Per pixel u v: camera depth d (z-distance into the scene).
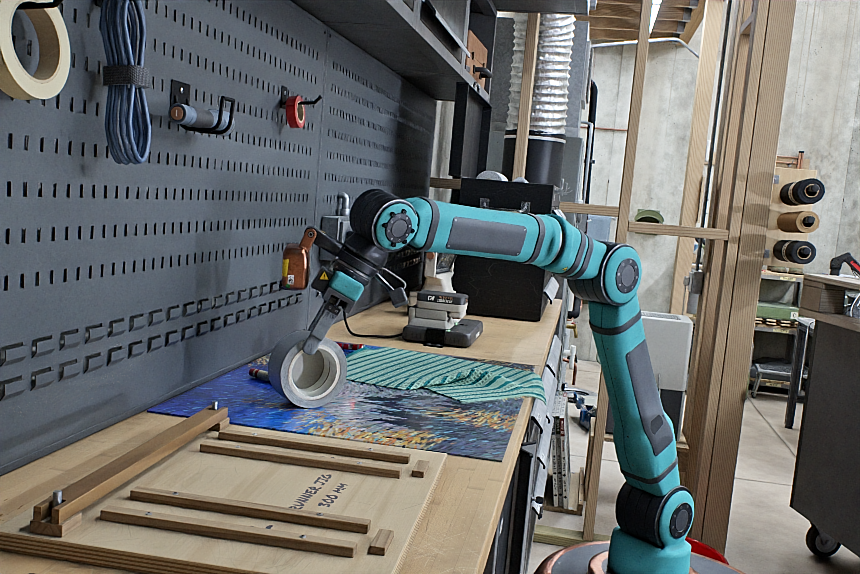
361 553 0.776
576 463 4.331
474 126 2.891
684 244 5.037
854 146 6.697
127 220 1.132
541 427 1.884
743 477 4.338
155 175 1.192
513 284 2.492
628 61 6.955
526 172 3.589
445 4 2.119
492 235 1.432
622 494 1.895
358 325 2.161
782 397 6.415
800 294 6.877
